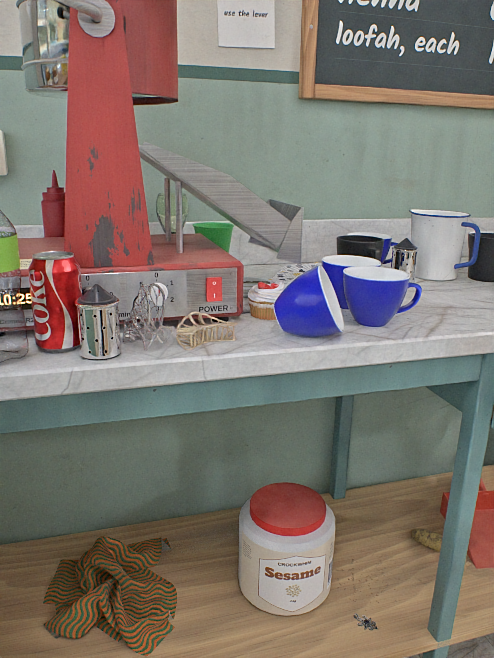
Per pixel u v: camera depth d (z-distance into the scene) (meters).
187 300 0.781
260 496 1.143
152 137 1.118
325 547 1.068
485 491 1.410
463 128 1.308
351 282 0.789
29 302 0.720
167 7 0.732
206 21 1.080
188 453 1.364
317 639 1.037
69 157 0.687
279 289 0.832
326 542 1.066
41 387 0.640
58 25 0.688
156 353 0.695
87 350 0.663
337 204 1.276
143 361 0.669
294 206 0.892
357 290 0.784
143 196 0.727
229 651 1.008
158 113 1.107
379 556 1.259
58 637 1.028
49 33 0.694
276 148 1.196
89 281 0.734
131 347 0.715
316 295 0.712
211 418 1.353
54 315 0.666
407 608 1.112
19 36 0.998
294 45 1.141
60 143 1.073
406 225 1.326
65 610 1.040
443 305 0.944
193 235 1.028
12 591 1.134
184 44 1.082
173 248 0.887
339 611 1.103
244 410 1.372
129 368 0.663
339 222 1.274
